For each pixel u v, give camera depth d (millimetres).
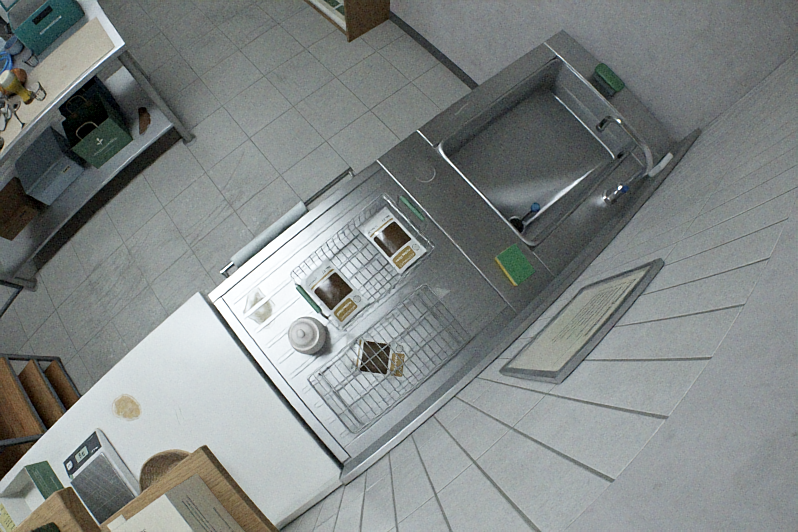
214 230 2053
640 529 197
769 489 135
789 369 187
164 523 469
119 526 464
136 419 1019
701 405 249
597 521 237
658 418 285
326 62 2282
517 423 525
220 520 545
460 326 1120
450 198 1191
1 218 1676
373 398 1076
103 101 1730
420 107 2218
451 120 1247
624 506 229
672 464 225
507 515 336
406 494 582
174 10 2401
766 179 431
